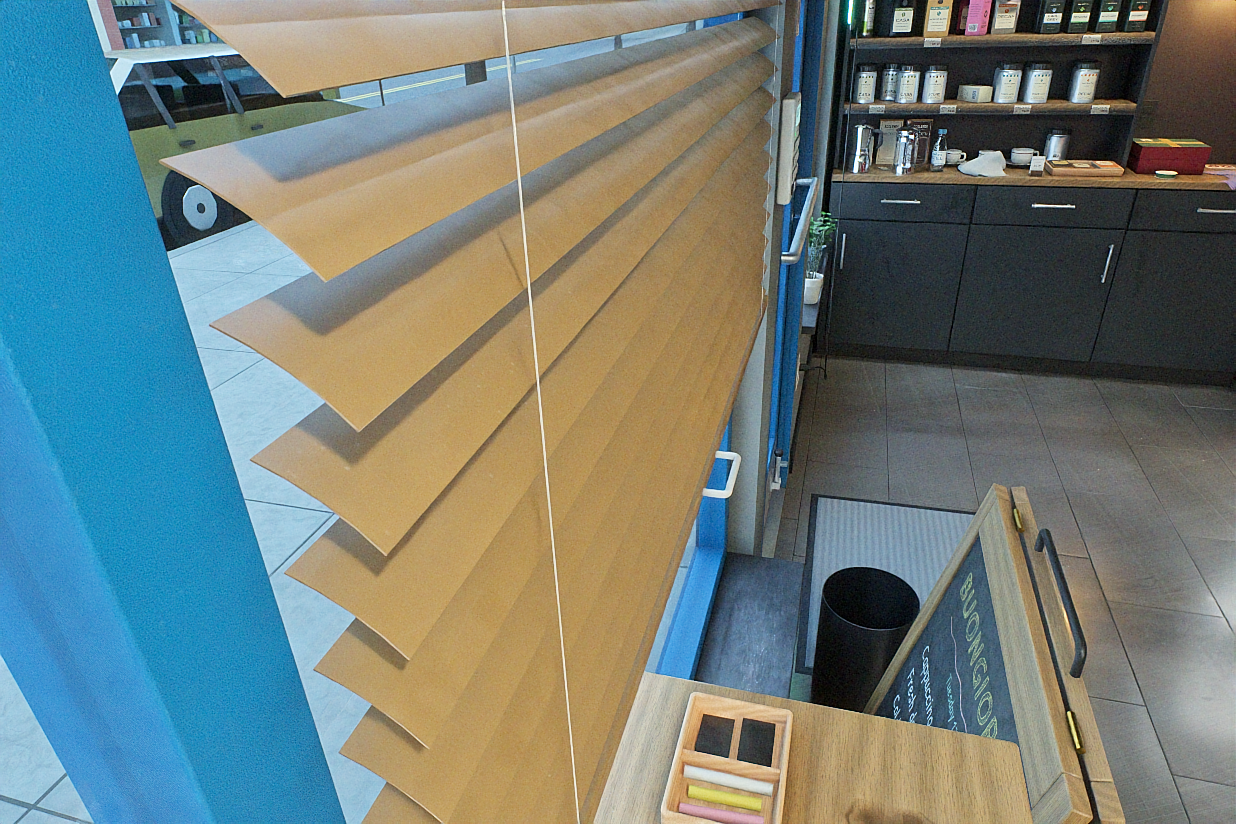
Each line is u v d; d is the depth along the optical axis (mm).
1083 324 3442
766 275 1375
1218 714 1937
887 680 1491
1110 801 779
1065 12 3254
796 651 2169
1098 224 3244
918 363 3795
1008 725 969
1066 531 2600
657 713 740
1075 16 3080
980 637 1141
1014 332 3539
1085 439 3116
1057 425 3221
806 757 692
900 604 1726
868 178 3404
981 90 3303
